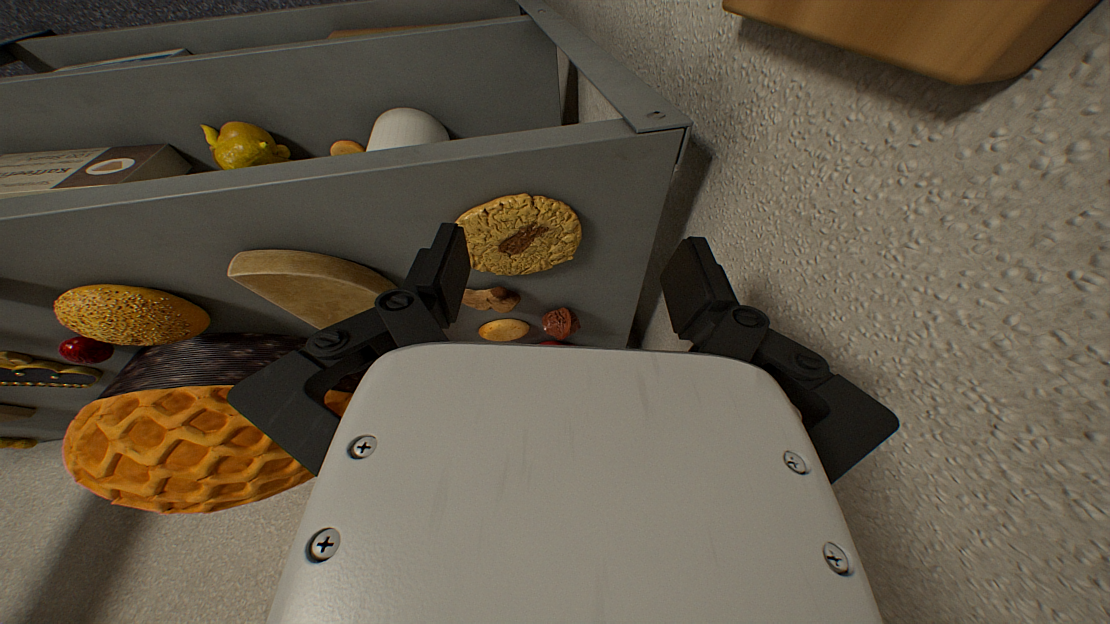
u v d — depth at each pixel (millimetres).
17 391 357
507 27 435
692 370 84
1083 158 88
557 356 85
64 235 204
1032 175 97
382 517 59
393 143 421
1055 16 80
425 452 66
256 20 638
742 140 208
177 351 300
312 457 79
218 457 266
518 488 62
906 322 141
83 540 427
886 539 177
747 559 57
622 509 60
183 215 203
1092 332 94
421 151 205
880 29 107
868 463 176
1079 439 101
